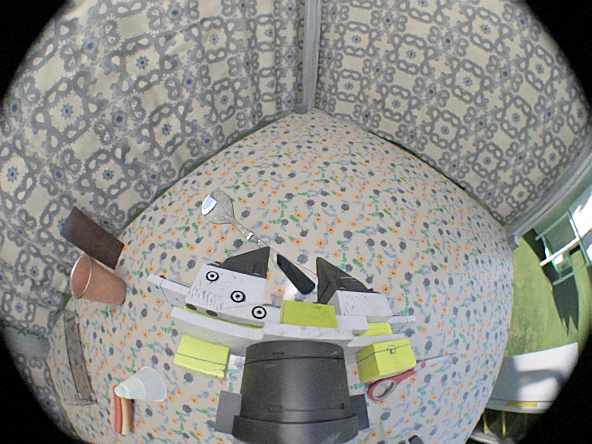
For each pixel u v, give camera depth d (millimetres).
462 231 338
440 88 306
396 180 422
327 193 387
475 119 277
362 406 54
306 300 265
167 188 472
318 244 320
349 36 342
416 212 366
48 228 126
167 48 186
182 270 282
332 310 86
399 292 268
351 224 345
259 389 51
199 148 426
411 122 451
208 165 439
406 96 395
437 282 272
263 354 67
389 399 162
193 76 276
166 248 304
